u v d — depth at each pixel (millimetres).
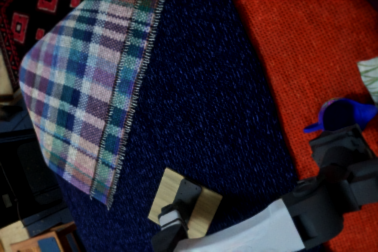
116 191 949
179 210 710
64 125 1003
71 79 965
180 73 802
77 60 944
